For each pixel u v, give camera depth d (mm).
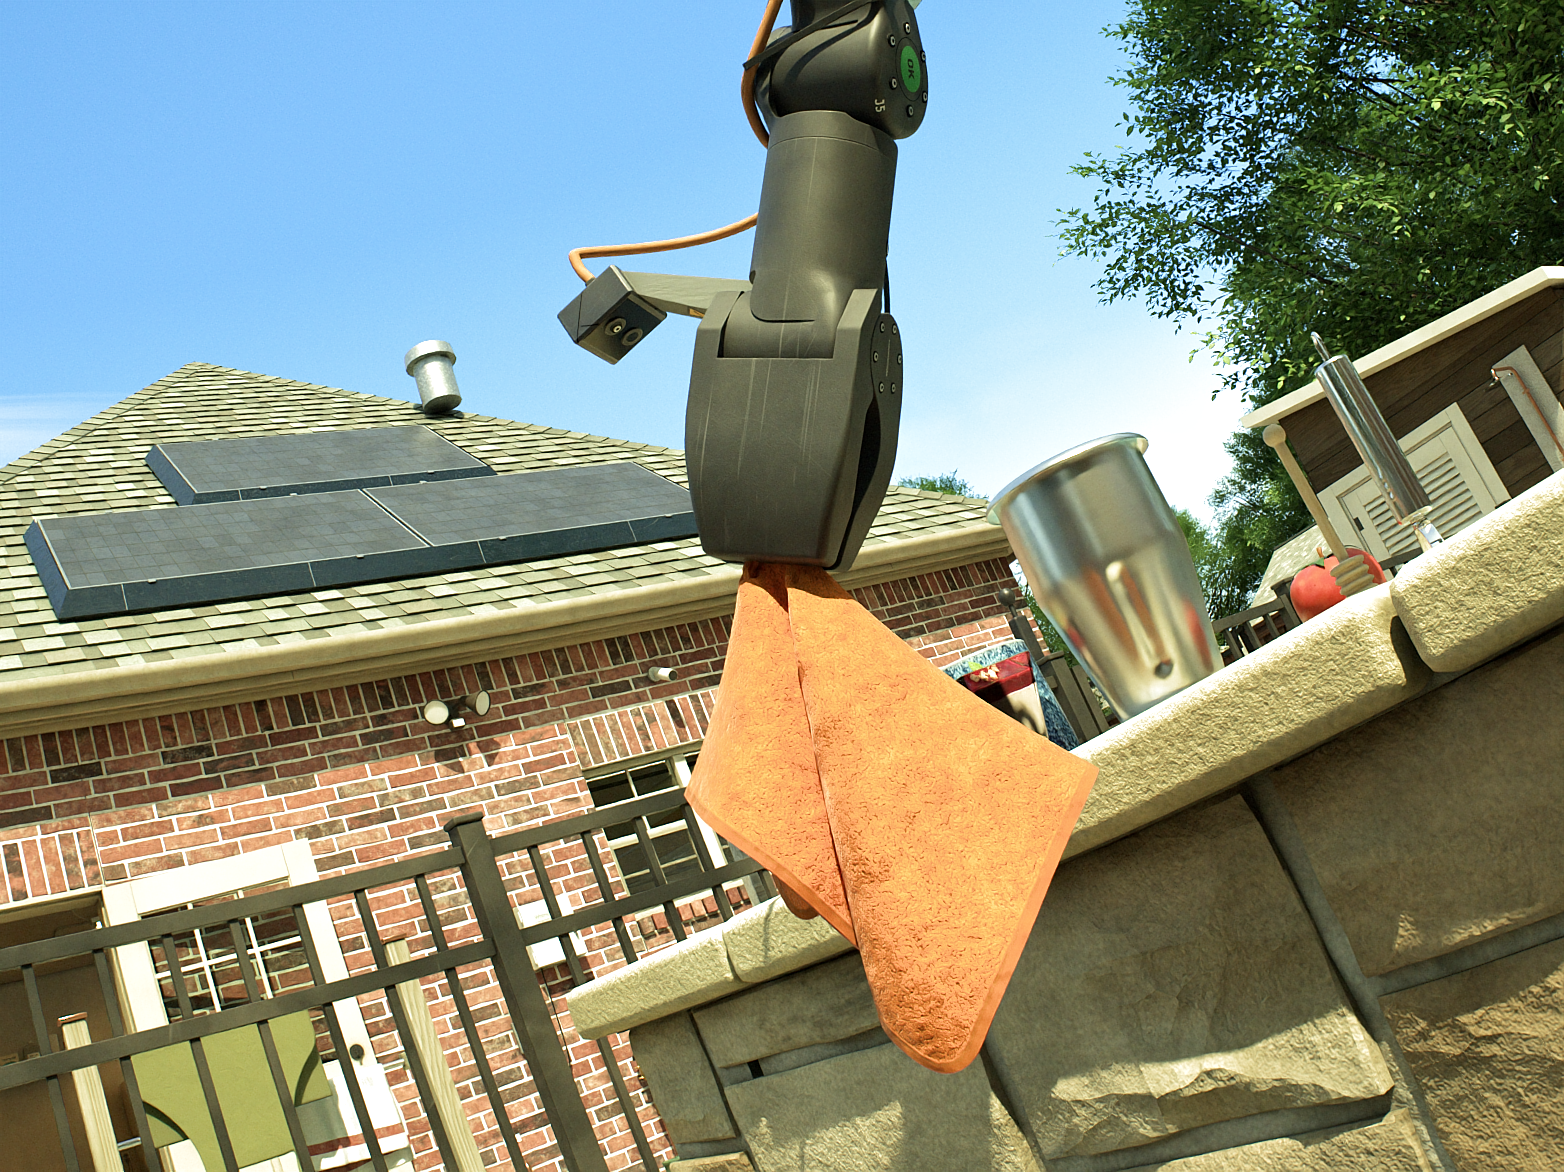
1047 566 801
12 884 4685
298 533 6778
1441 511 7811
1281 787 608
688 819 2446
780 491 590
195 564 6153
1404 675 531
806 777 551
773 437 596
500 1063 5410
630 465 8779
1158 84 10936
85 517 6523
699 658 7263
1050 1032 715
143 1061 3476
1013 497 821
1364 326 10266
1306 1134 592
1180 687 761
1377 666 535
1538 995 507
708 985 926
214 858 5238
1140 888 671
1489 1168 519
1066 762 551
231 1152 1682
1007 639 8627
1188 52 10862
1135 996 671
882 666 568
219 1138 1685
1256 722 579
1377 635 538
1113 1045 679
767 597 596
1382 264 9895
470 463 8406
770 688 569
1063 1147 712
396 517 7241
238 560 6290
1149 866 667
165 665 5259
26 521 6626
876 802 525
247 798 5473
